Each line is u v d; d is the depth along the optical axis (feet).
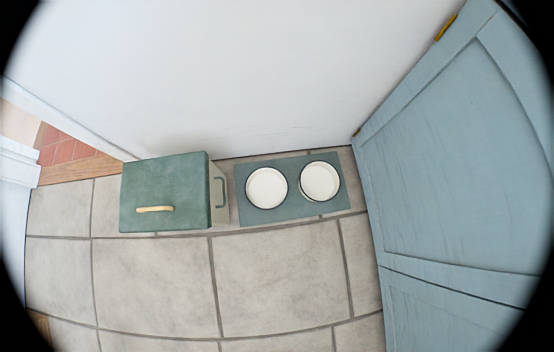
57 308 1.672
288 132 2.034
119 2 0.522
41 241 1.977
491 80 0.581
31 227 2.026
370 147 1.866
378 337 1.820
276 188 2.385
